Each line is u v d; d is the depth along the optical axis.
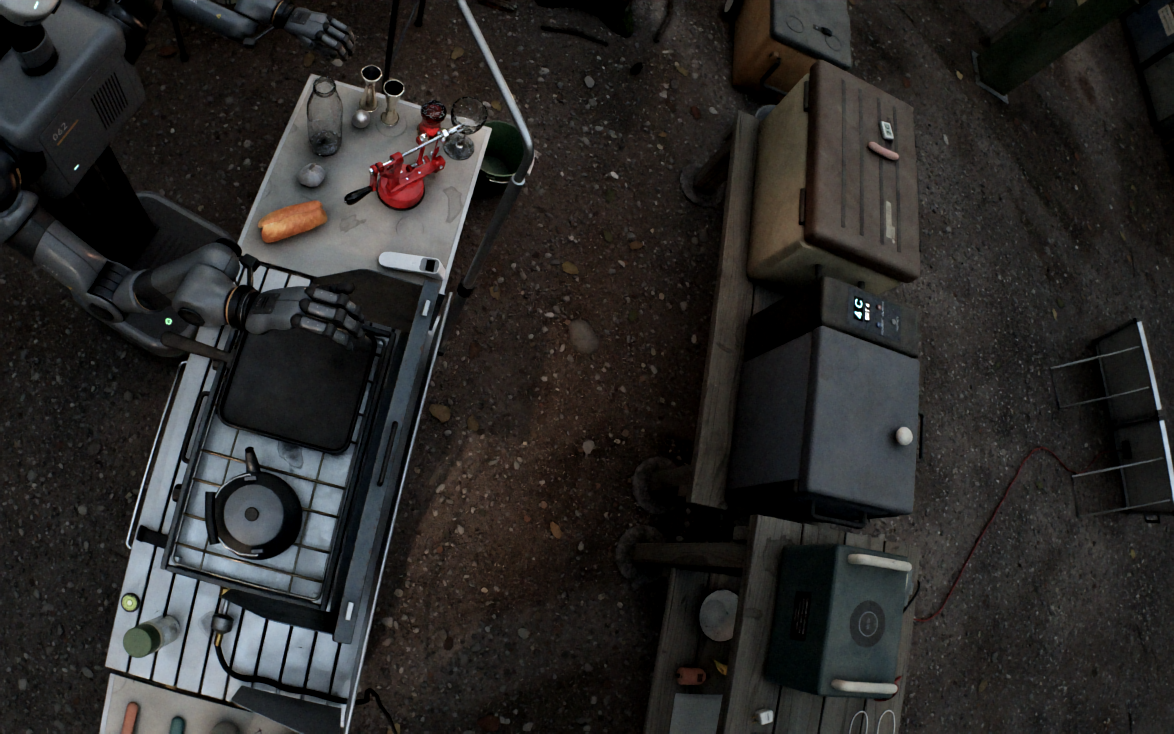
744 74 2.894
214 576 1.160
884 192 2.020
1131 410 3.135
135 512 1.220
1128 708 2.936
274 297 0.903
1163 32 4.507
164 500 1.217
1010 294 3.302
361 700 1.246
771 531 1.606
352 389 1.292
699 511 2.435
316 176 1.437
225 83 2.281
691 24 3.051
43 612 1.687
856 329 1.814
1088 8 2.964
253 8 1.286
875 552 1.426
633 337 2.523
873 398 1.773
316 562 1.234
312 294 0.903
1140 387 3.008
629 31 2.890
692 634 1.965
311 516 1.253
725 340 2.172
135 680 1.112
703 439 2.059
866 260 1.951
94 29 0.950
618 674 2.195
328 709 1.177
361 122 1.510
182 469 1.243
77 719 1.635
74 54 0.929
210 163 2.196
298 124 1.498
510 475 2.256
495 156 2.529
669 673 1.913
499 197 2.502
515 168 2.484
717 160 2.586
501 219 0.928
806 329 1.855
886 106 2.141
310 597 1.188
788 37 2.623
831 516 1.756
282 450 1.267
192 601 1.189
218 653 1.147
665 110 2.853
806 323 1.851
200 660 1.162
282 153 1.469
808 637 1.391
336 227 1.467
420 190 1.513
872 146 2.029
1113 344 3.259
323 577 1.203
